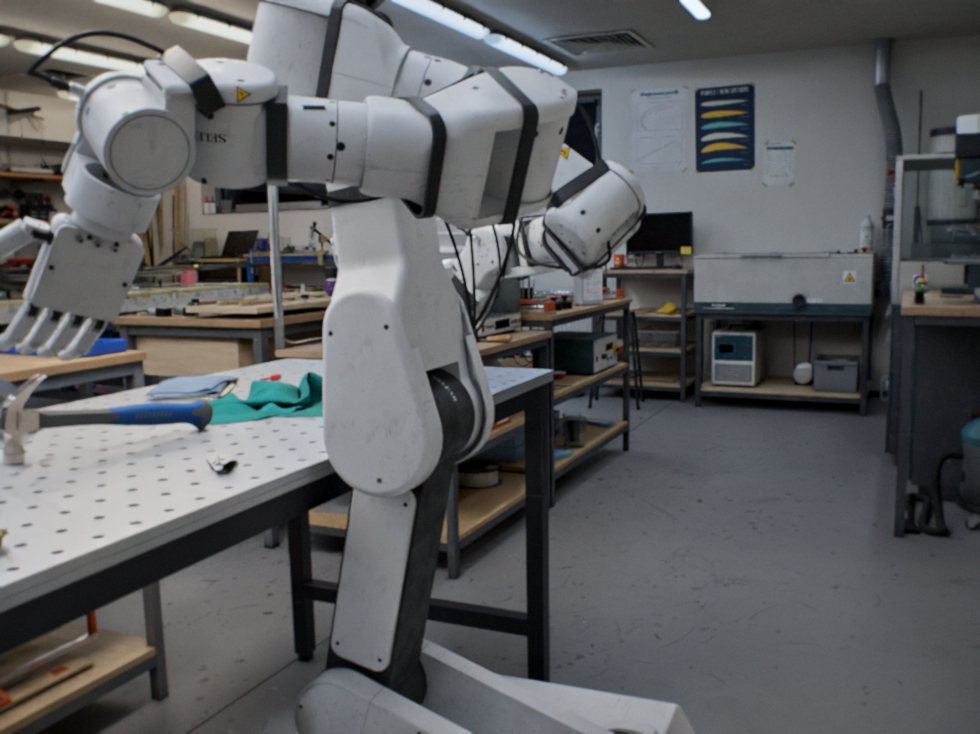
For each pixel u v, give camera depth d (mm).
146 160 749
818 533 3371
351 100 914
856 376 5620
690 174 6564
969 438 3339
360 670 1256
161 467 1203
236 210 8372
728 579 2931
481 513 3235
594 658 2392
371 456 1136
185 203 8538
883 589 2814
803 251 6307
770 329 6471
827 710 2094
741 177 6417
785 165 6280
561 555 3194
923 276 4090
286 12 917
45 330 823
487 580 2968
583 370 4273
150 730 2058
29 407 6433
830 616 2622
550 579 2967
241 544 3368
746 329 6126
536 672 2119
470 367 1307
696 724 2049
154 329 3419
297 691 2238
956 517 3520
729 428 5295
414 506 1188
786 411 5784
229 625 2640
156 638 2177
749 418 5581
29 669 1987
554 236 1290
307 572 2377
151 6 4507
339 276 1173
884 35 5707
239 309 3221
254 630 2603
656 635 2524
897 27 5488
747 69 6302
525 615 2137
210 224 8478
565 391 3861
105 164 733
